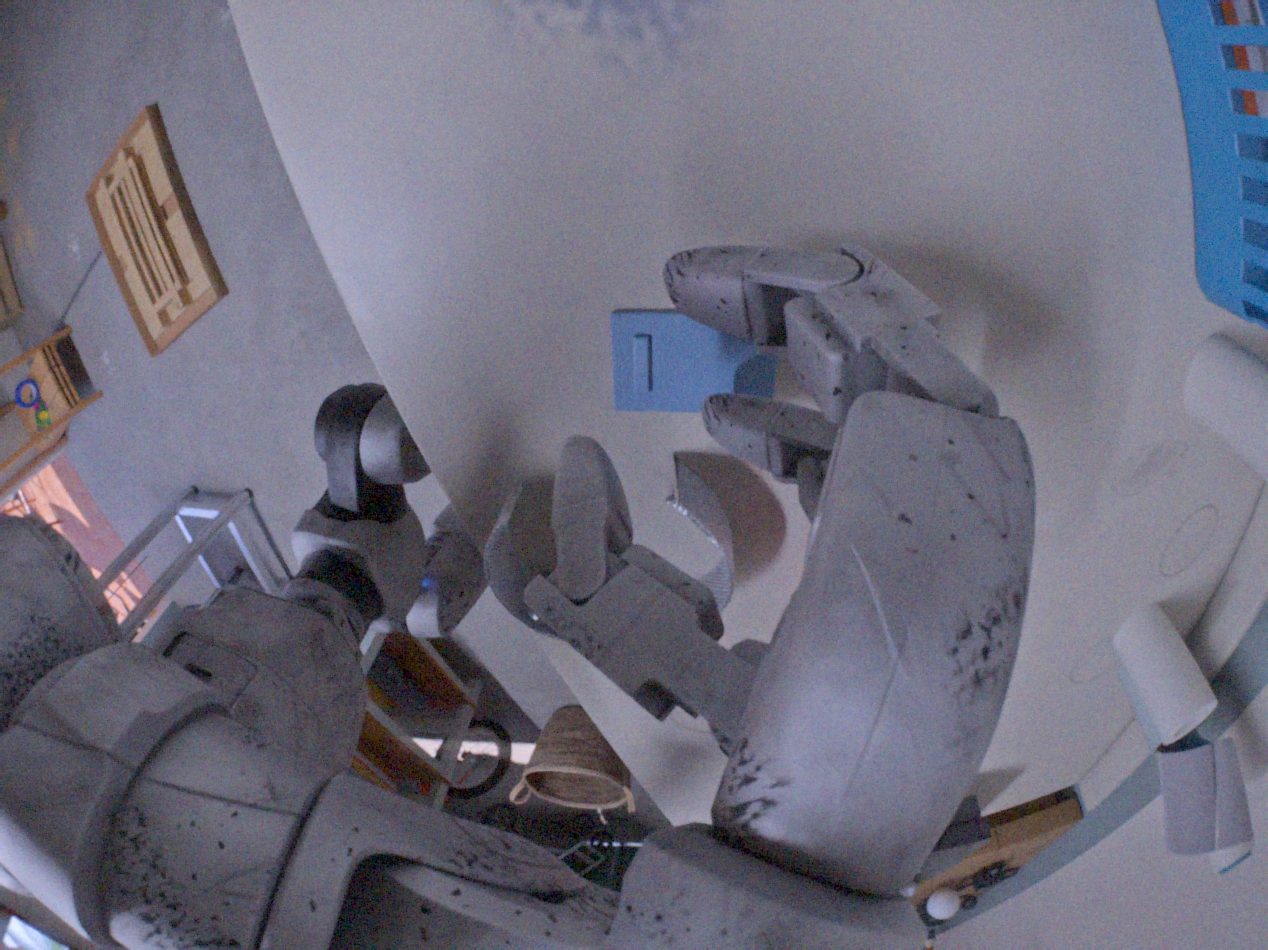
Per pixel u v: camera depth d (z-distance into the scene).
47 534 0.074
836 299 0.095
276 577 1.728
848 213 0.153
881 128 0.132
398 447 0.418
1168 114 0.085
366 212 0.170
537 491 0.239
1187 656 0.189
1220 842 0.110
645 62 0.132
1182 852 0.137
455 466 0.237
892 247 0.156
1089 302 0.147
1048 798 0.491
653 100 0.140
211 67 0.696
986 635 0.051
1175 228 0.113
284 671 0.280
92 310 1.109
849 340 0.090
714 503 0.220
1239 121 0.051
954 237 0.149
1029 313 0.157
